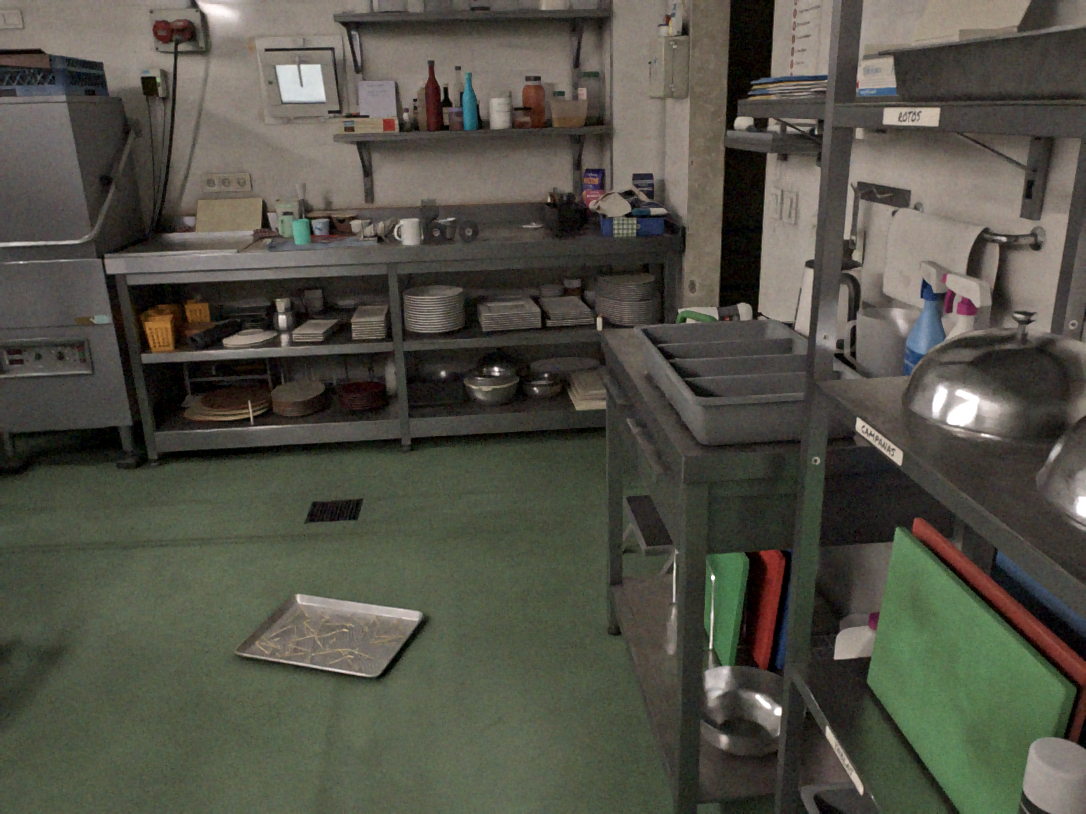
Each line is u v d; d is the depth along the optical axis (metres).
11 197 3.472
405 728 2.200
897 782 1.235
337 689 2.356
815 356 1.329
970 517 0.934
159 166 4.169
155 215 4.237
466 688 2.346
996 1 1.387
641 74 3.975
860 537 1.609
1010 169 1.517
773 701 1.937
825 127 1.245
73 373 3.702
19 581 2.953
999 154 1.414
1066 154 1.375
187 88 4.072
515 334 3.889
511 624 2.630
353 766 2.077
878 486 1.544
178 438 3.862
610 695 2.302
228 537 3.220
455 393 4.187
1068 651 1.033
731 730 1.909
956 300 1.553
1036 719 1.015
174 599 2.817
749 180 4.446
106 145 3.736
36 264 3.553
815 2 2.291
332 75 4.016
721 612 2.134
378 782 2.026
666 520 1.677
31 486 3.716
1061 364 1.089
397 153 4.249
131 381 3.816
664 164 4.103
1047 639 1.061
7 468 3.842
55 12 3.923
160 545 3.174
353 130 3.891
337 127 4.186
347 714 2.257
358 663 2.462
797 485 1.529
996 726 1.090
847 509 1.587
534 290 4.525
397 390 3.886
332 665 2.457
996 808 1.088
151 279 3.639
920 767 1.261
